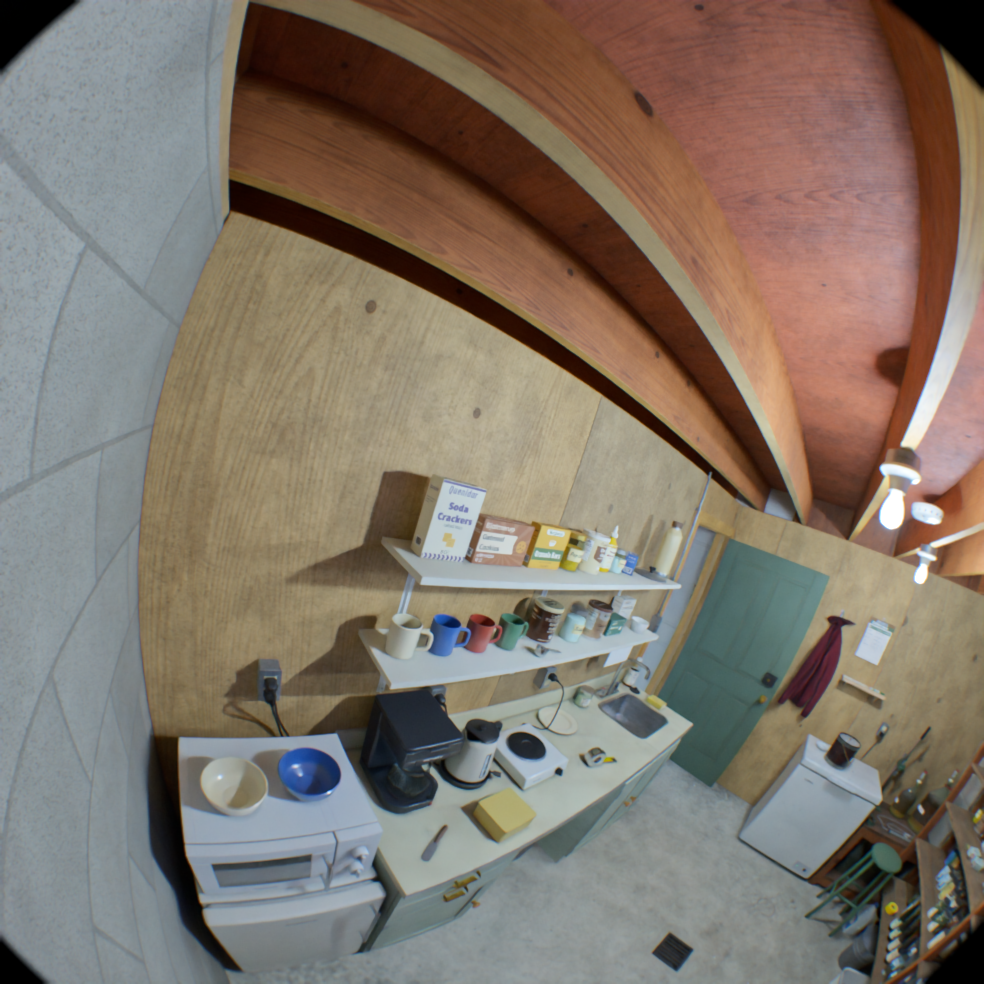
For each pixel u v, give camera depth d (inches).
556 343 53.30
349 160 17.85
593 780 46.29
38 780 4.02
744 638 93.11
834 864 37.10
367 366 30.61
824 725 68.66
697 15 4.45
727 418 61.21
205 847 15.19
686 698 102.62
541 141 10.63
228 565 28.07
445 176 21.95
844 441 42.53
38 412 5.99
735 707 89.19
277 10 5.70
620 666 73.49
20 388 4.68
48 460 7.24
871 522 71.32
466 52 6.66
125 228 7.02
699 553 121.03
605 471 54.20
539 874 52.56
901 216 8.05
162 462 22.71
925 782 34.24
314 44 9.37
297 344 26.58
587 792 43.45
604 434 51.68
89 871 4.19
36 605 6.72
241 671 30.79
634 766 50.96
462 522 35.12
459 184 22.79
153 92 3.20
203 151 9.08
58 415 7.37
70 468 9.18
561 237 29.27
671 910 41.96
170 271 13.85
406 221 21.90
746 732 83.75
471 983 25.81
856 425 35.75
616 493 57.56
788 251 17.79
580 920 41.07
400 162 19.75
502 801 36.48
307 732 37.12
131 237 7.81
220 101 7.16
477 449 39.95
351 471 32.68
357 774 36.89
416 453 35.97
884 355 20.47
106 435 12.61
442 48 6.30
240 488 27.21
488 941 35.13
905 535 56.15
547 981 26.92
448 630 37.06
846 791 45.17
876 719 56.17
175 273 14.80
